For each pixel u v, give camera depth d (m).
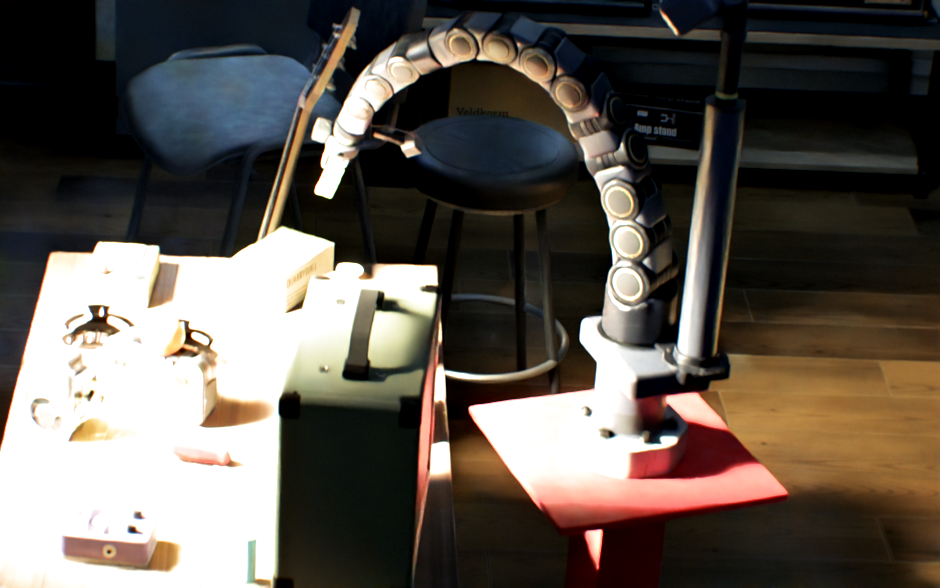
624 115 3.269
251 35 5.896
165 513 3.194
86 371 3.298
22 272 5.469
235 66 5.334
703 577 4.538
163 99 5.204
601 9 5.928
